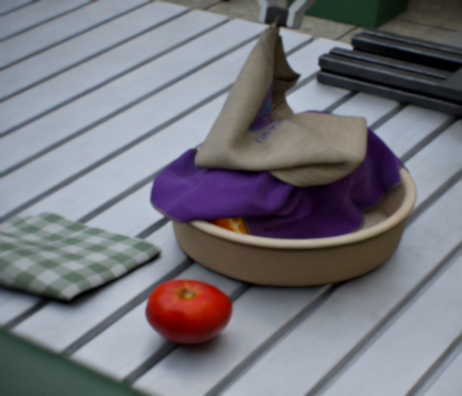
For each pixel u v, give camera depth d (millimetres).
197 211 971
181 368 903
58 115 1276
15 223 1079
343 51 1357
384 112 1300
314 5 3199
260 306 976
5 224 1077
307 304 981
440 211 1117
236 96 977
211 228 969
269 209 981
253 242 955
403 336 945
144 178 1160
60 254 1011
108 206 1123
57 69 1381
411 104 1319
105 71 1379
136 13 1541
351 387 888
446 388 890
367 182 1067
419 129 1266
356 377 899
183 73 1380
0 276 978
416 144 1236
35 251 1007
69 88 1336
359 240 965
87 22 1510
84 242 1042
